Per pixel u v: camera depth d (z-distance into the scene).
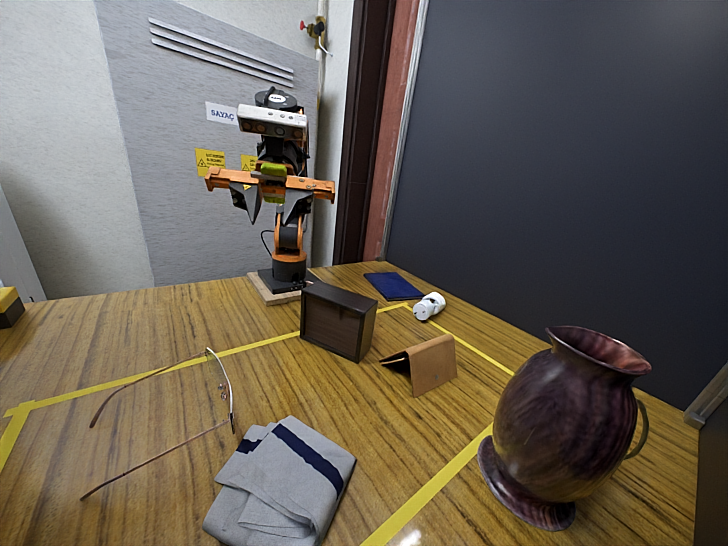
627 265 0.497
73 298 0.559
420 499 0.286
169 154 0.909
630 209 0.484
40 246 0.959
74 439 0.300
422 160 0.852
